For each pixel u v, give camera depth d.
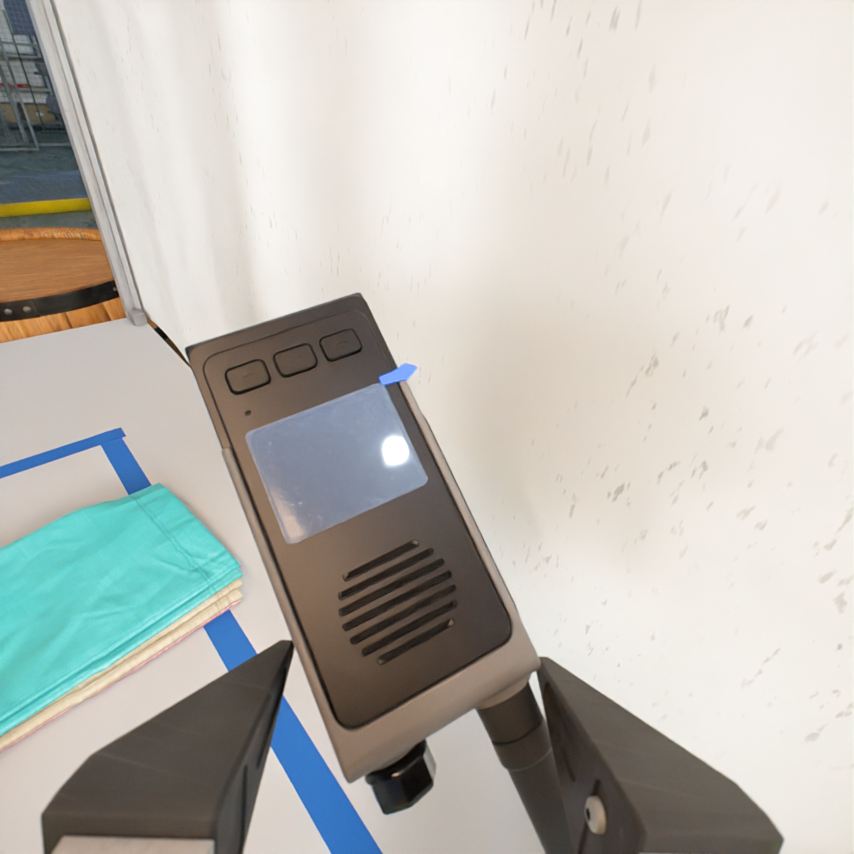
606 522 0.215
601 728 0.109
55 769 0.277
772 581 0.171
